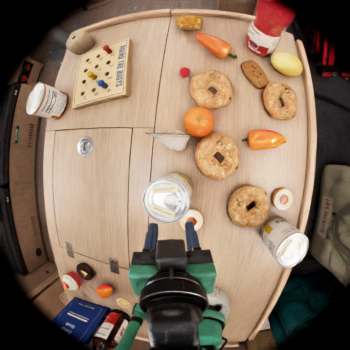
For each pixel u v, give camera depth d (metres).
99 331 0.324
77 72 0.374
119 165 0.405
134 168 0.402
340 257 0.387
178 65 0.371
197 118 0.320
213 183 0.387
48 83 1.181
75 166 0.420
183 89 0.376
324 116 0.568
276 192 0.363
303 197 0.364
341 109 0.555
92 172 0.415
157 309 0.102
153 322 0.090
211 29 0.352
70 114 0.410
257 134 0.331
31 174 1.193
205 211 0.394
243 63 0.343
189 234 0.210
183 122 0.347
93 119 0.404
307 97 0.337
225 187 0.385
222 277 0.404
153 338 0.080
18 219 1.002
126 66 0.360
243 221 0.357
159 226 0.407
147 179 0.401
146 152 0.396
